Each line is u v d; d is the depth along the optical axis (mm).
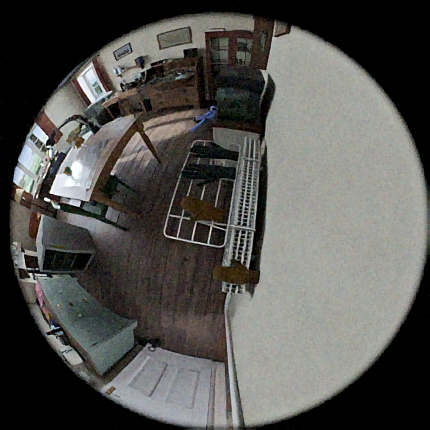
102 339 425
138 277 1123
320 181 180
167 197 1325
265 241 455
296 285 202
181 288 1110
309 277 171
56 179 629
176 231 1239
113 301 1030
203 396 300
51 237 490
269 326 237
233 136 758
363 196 85
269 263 371
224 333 989
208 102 1812
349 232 107
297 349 111
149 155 1482
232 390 157
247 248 468
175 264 1164
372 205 70
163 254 1186
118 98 1126
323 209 169
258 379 133
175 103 1600
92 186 549
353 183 101
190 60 887
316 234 181
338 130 110
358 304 59
